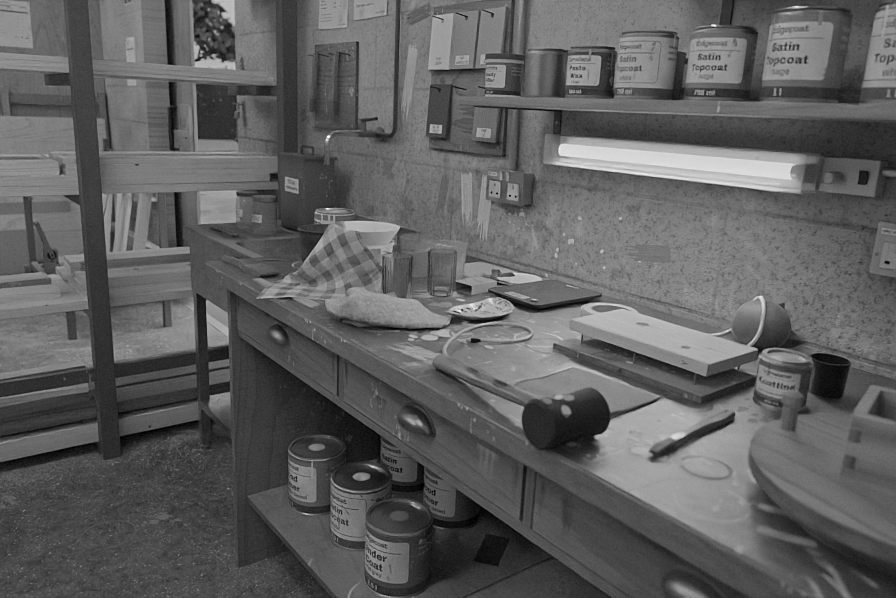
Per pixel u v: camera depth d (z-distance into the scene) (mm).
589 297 1626
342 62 2549
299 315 1453
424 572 1650
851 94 1236
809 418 932
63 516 2277
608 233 1696
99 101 5265
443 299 1613
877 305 1242
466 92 2028
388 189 2429
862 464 757
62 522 2245
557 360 1243
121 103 5013
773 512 788
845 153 1255
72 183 2465
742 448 941
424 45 2179
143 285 2704
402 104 2307
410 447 1283
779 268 1374
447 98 2079
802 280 1341
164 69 2555
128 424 2726
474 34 1952
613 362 1212
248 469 2013
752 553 711
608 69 1372
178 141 4632
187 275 2796
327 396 1523
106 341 2548
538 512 1025
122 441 2789
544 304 1543
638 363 1213
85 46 2307
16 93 4963
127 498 2396
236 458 1983
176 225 4959
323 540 1836
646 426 994
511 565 1771
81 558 2075
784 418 891
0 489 2414
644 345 1183
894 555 657
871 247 1239
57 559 2066
